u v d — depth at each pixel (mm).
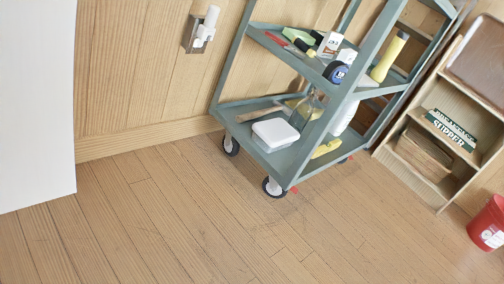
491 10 1350
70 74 605
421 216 1410
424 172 1531
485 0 1358
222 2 876
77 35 641
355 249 1067
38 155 651
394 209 1366
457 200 1659
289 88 1520
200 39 826
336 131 1354
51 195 741
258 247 918
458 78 1349
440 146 1683
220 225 929
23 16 469
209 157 1155
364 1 1434
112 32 701
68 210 750
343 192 1315
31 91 559
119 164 951
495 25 1208
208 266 802
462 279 1148
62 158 708
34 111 587
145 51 810
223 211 977
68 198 777
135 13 710
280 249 944
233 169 1156
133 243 763
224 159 1180
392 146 1670
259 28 1015
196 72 1006
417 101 1532
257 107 1301
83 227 734
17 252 604
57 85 596
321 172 1370
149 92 921
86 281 633
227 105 1198
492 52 1235
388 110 1331
